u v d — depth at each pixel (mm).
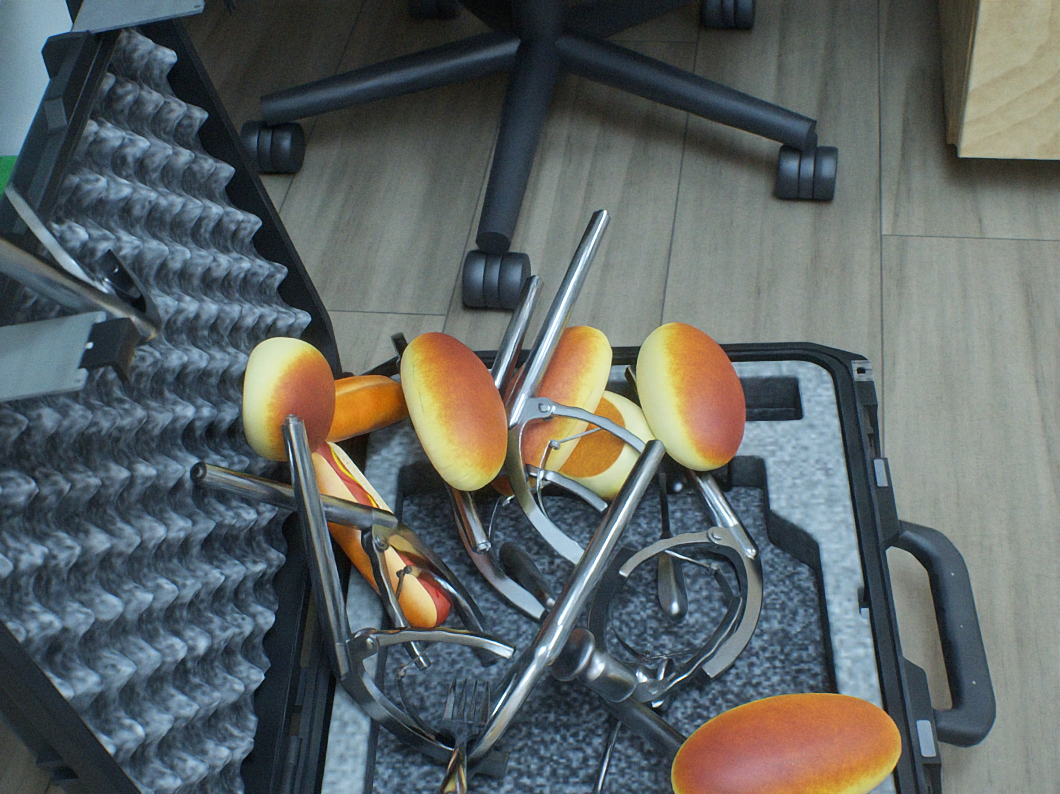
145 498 962
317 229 1584
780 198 1573
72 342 753
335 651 1030
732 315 1459
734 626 1080
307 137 1695
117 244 979
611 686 1025
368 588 1130
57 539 843
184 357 1014
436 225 1577
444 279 1519
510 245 1548
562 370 1198
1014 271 1477
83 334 755
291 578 1117
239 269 1145
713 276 1498
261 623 1065
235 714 1022
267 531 1128
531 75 1545
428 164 1648
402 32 1827
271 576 1106
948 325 1432
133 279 902
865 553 1119
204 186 1136
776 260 1509
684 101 1549
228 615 1034
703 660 1061
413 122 1702
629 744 1068
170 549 974
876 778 968
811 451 1196
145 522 941
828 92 1694
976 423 1346
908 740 1014
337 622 1024
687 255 1522
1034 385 1373
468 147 1664
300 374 996
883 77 1707
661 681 1055
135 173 1030
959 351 1408
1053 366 1388
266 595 1100
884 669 1050
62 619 837
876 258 1502
